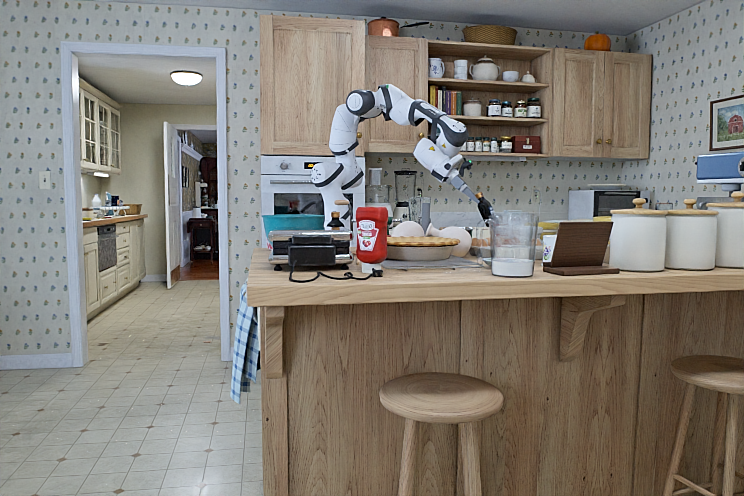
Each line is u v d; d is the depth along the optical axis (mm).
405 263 1459
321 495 1558
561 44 4036
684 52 3542
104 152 6145
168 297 6178
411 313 1563
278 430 1509
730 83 3188
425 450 1606
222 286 3718
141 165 7238
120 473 2190
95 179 6923
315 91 3147
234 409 2890
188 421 2725
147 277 7358
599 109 3776
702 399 1774
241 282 3750
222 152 3643
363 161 3206
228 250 3716
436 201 3958
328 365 1530
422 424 1597
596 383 1693
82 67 5174
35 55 3393
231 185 3685
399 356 1567
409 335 1567
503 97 3966
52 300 3534
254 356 1747
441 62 3744
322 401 1536
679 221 1462
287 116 3129
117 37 3475
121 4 3462
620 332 1694
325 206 2368
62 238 3514
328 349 1527
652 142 3867
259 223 3740
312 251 1401
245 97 3653
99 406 2904
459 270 1451
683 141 3573
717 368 1579
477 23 3889
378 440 1576
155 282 7285
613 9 3552
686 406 1613
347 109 2274
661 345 1715
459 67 3668
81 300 3598
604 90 3771
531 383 1651
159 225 7344
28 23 3370
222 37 3594
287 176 3133
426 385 1444
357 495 1579
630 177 4112
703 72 3389
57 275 3527
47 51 3405
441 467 1620
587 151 3785
